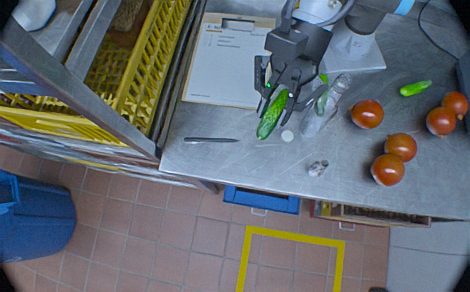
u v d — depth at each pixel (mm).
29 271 1295
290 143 566
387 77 611
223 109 600
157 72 591
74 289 1266
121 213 1394
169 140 581
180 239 1339
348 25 549
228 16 686
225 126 586
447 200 508
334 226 1327
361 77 613
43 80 227
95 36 298
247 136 576
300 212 1359
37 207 1074
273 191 545
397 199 516
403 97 591
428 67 618
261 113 409
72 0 285
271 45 277
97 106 323
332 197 525
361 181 533
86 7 293
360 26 524
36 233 1047
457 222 809
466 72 552
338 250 1285
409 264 1057
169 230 1357
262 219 1355
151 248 1329
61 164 1502
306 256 1285
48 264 1310
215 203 1393
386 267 1242
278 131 576
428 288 874
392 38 650
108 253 1326
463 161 533
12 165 1516
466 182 517
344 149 557
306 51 318
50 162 1510
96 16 293
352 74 616
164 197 1414
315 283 1240
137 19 621
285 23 267
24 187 1047
